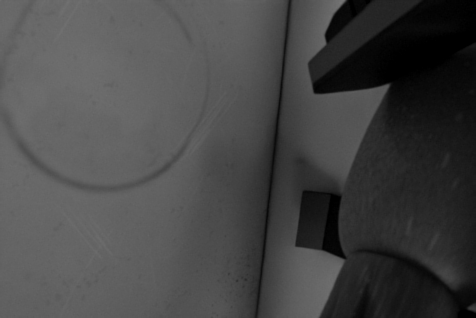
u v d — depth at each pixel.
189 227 0.167
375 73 0.054
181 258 0.168
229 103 0.171
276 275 0.224
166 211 0.152
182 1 0.132
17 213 0.098
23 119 0.094
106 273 0.132
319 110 0.183
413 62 0.050
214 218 0.182
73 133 0.109
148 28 0.123
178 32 0.135
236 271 0.213
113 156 0.124
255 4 0.169
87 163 0.116
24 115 0.094
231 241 0.201
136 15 0.117
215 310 0.204
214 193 0.177
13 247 0.099
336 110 0.175
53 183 0.107
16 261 0.100
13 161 0.094
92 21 0.105
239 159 0.189
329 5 0.169
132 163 0.132
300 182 0.199
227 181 0.184
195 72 0.147
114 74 0.116
